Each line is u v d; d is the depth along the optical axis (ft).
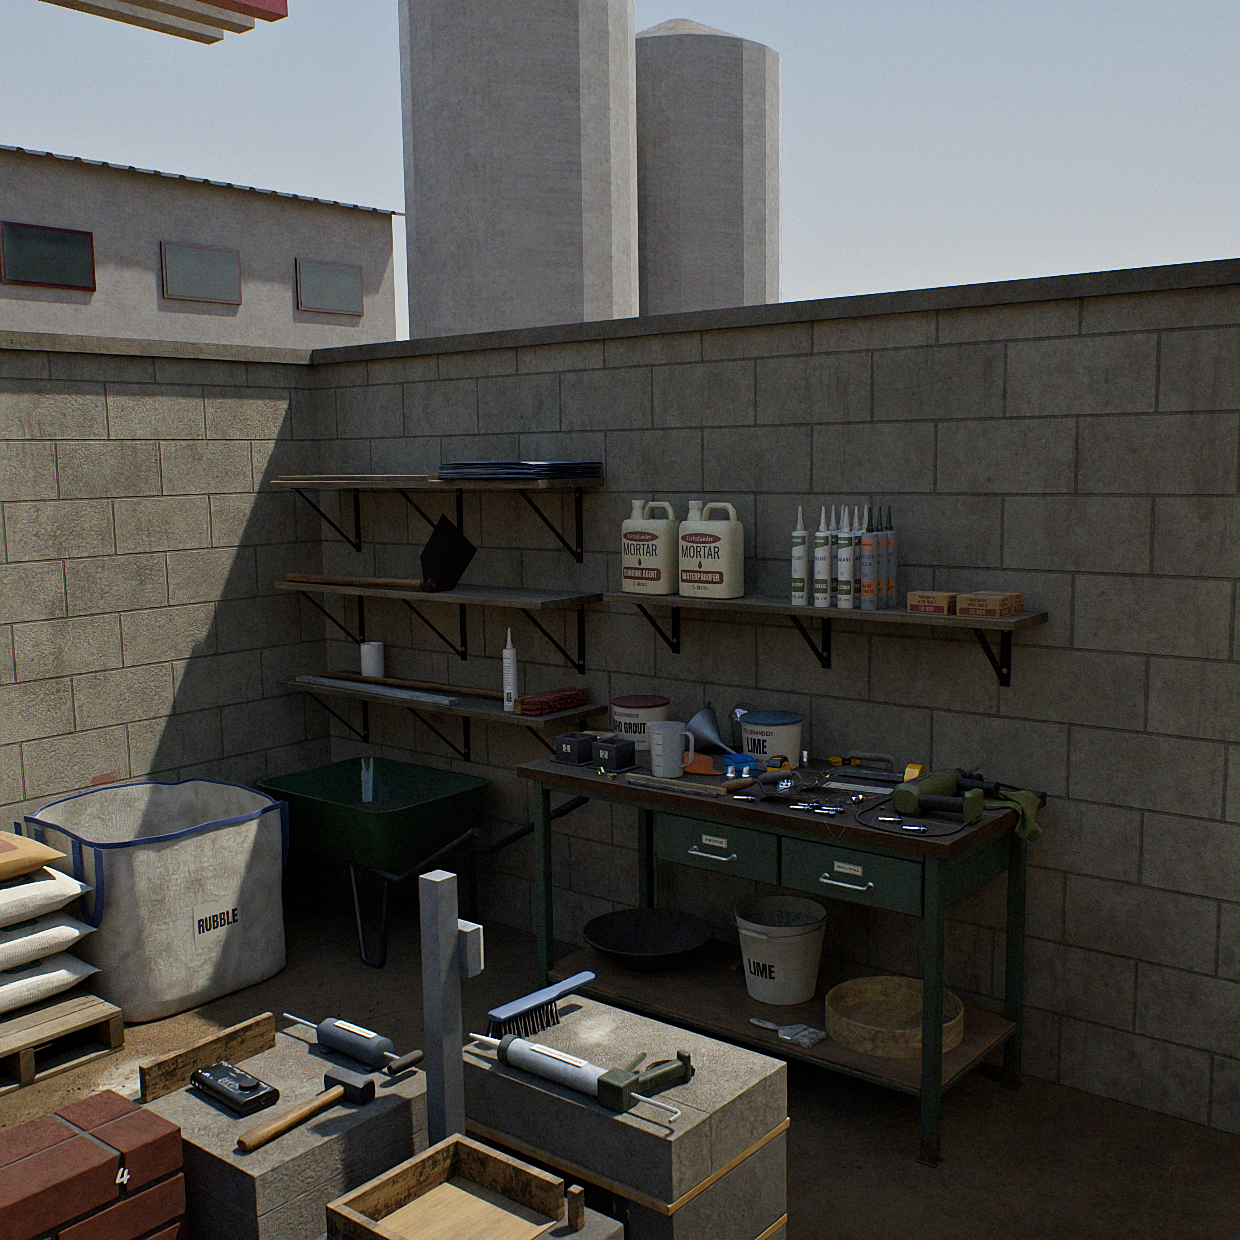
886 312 12.576
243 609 17.502
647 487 14.730
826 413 13.213
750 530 13.935
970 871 11.506
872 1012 12.538
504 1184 7.596
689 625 14.575
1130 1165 11.019
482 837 17.037
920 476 12.649
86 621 15.797
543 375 15.513
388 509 17.478
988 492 12.239
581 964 13.881
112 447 15.899
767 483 13.739
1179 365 11.060
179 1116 7.948
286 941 16.510
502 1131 8.486
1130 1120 11.760
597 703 15.547
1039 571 12.016
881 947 13.491
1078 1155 11.192
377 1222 7.362
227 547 17.245
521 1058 8.392
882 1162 11.139
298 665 18.260
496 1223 7.335
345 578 16.507
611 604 15.245
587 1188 8.982
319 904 17.260
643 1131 7.714
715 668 14.418
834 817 11.376
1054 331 11.688
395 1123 8.057
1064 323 11.625
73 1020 13.183
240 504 17.353
